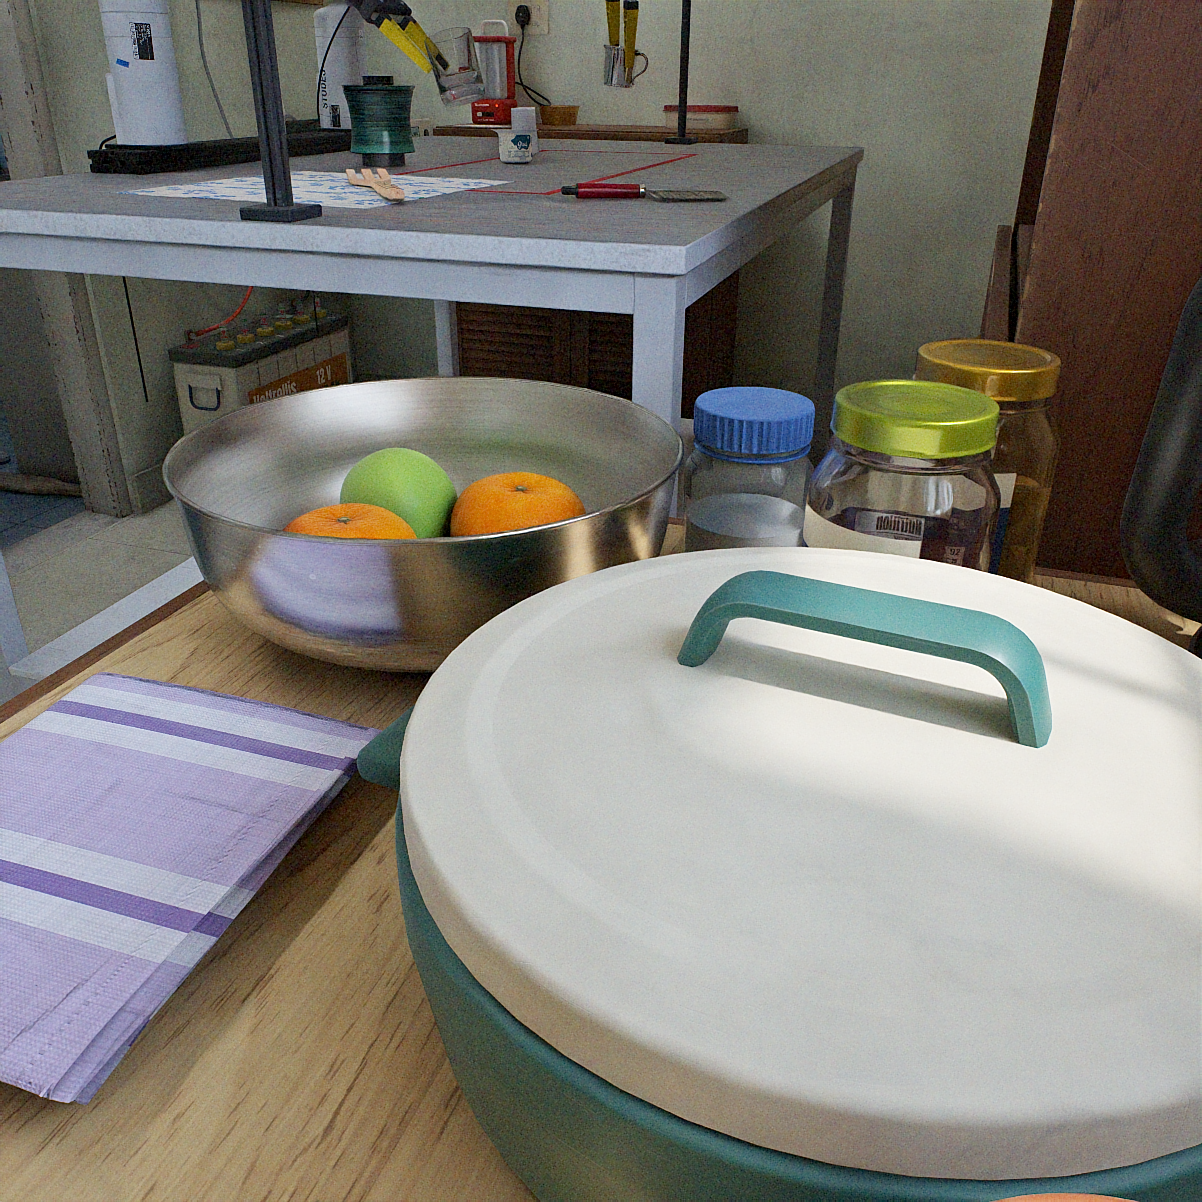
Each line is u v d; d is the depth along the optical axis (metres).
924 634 0.245
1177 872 0.215
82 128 2.281
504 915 0.209
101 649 0.483
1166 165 0.669
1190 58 0.642
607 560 0.428
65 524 2.529
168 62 1.537
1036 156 1.366
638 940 0.200
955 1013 0.185
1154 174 0.673
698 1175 0.188
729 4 2.647
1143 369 0.722
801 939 0.198
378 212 1.140
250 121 2.783
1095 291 0.712
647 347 0.995
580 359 2.824
